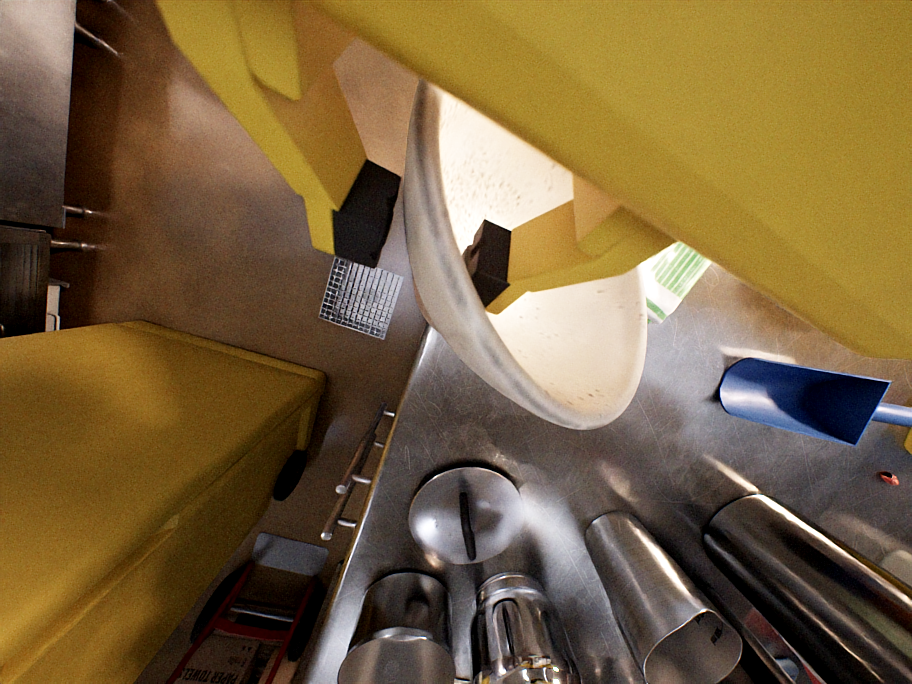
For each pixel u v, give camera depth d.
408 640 0.343
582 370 0.106
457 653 0.363
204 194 1.000
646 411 0.298
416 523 0.299
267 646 1.326
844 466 0.335
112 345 0.870
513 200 0.125
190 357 0.948
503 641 0.268
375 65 0.947
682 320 0.277
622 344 0.113
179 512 0.544
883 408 0.270
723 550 0.317
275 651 1.314
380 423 1.255
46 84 0.749
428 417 0.282
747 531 0.304
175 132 0.951
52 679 0.407
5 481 0.453
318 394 1.134
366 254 0.059
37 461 0.495
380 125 0.988
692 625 0.264
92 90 0.909
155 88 0.920
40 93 0.744
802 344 0.293
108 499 0.477
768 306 0.280
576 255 0.052
